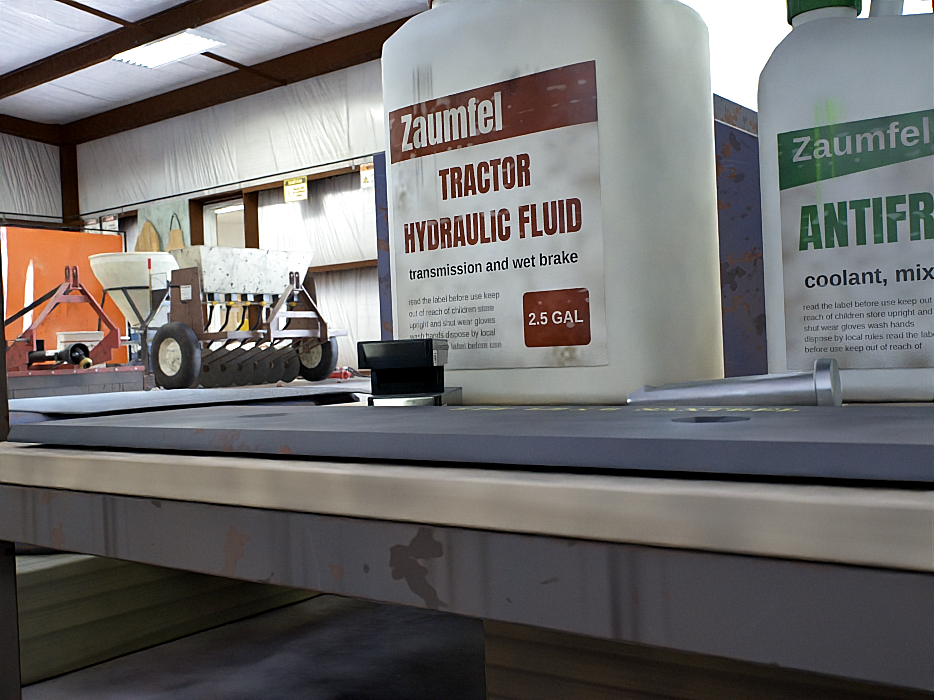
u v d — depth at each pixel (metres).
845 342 0.607
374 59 10.531
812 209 0.616
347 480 0.375
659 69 0.679
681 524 0.292
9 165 13.415
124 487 0.463
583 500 0.312
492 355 0.714
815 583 0.271
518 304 0.698
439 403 0.604
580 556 0.316
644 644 0.303
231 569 0.421
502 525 0.332
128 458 0.462
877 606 0.261
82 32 10.439
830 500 0.266
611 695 0.568
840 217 0.607
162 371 8.006
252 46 10.652
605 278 0.659
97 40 10.736
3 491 0.535
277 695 0.714
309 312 8.294
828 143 0.610
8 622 0.598
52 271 11.001
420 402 0.604
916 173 0.583
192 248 8.020
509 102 0.698
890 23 0.599
